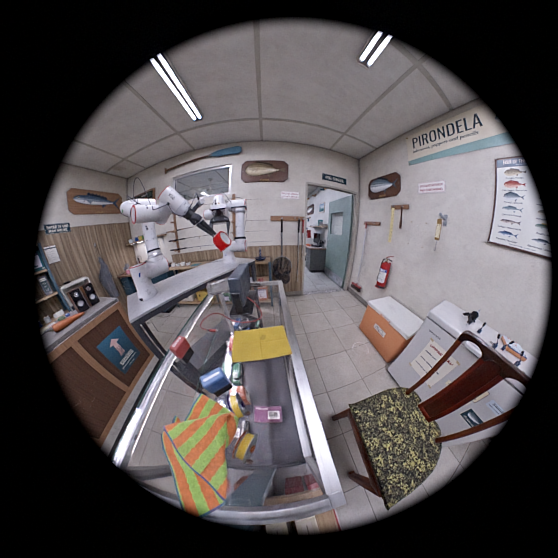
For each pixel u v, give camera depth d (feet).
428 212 2.478
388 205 4.269
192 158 3.543
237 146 3.833
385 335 3.447
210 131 2.533
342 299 7.510
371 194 5.083
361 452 0.589
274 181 5.136
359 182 5.769
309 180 5.426
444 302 1.951
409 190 2.956
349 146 4.089
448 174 1.267
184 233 5.135
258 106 1.850
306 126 3.076
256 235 6.129
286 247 6.680
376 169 4.196
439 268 2.421
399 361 2.399
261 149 4.278
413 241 3.401
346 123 2.522
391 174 3.449
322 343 4.415
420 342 1.894
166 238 4.888
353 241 7.294
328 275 10.997
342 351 3.972
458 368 0.757
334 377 3.013
